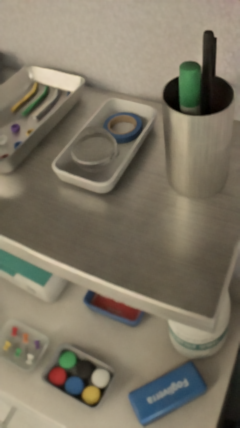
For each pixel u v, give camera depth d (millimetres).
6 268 572
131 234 323
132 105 453
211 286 284
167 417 456
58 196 353
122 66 486
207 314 264
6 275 605
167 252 309
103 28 469
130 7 444
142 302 276
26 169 380
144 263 299
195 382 481
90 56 495
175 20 434
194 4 418
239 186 374
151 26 447
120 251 307
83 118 456
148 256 305
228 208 351
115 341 553
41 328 558
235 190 370
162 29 444
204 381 485
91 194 358
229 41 424
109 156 364
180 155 337
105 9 456
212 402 478
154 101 495
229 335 571
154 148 417
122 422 445
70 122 448
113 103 459
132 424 444
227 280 290
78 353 519
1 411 715
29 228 319
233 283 604
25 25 509
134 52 471
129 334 566
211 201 357
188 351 521
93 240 315
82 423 438
